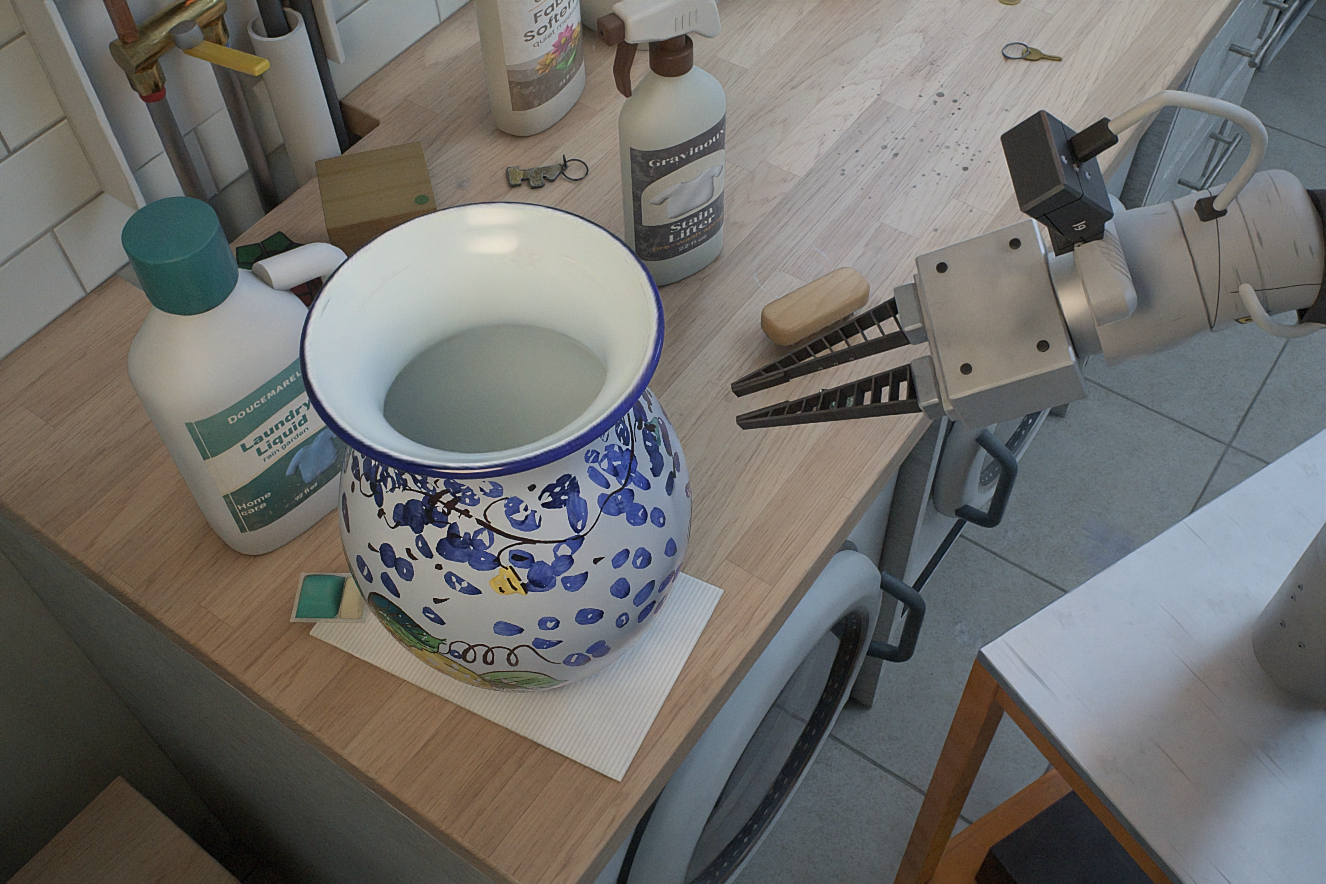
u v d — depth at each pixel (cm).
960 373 66.3
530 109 120.2
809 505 97.2
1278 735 102.2
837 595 124.8
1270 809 98.6
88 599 106.1
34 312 108.0
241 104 110.3
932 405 68.1
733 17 133.4
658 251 107.3
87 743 141.3
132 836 131.4
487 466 62.6
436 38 132.4
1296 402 218.1
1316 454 118.3
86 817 132.7
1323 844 96.9
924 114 123.6
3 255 102.9
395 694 88.6
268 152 121.8
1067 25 131.4
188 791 162.3
